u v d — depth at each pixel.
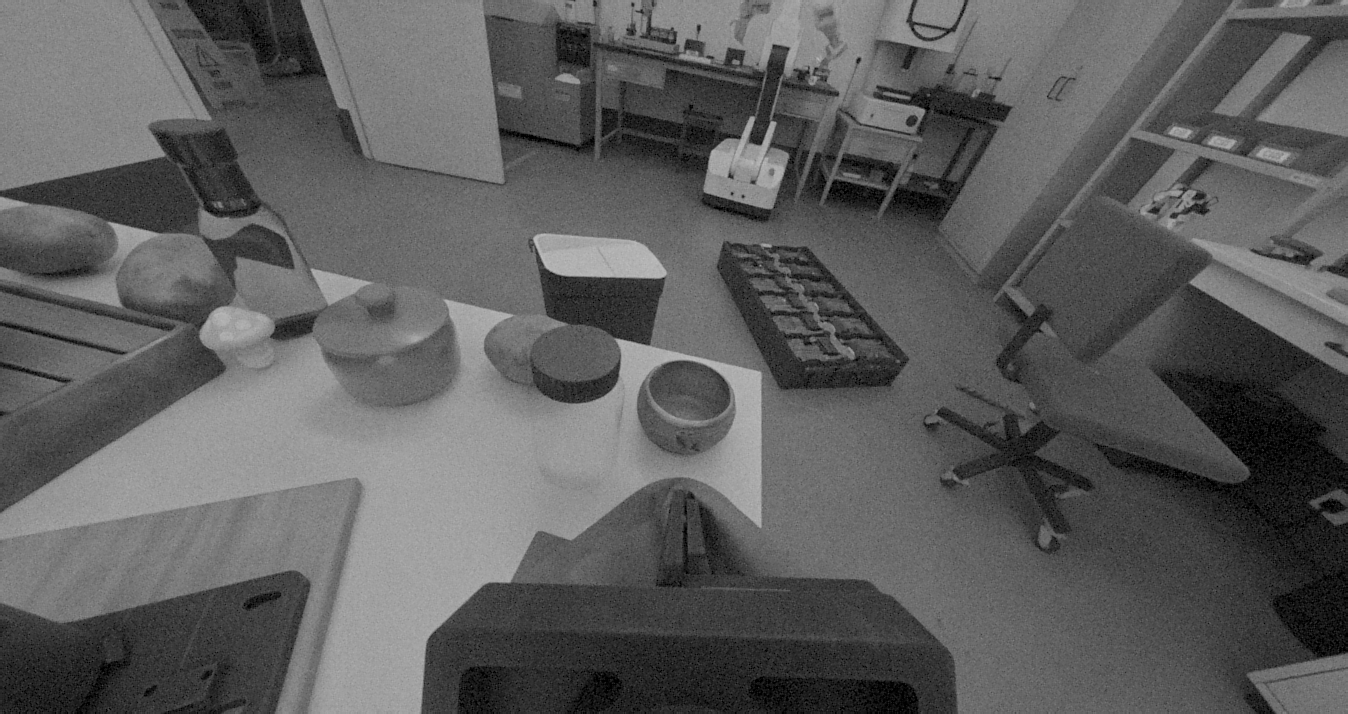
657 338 1.659
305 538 0.246
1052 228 2.126
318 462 0.296
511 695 0.087
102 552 0.226
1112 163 1.893
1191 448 0.915
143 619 0.200
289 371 0.354
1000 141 2.629
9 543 0.222
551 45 3.117
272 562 0.234
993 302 2.429
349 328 0.302
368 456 0.306
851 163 3.691
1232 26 1.698
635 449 0.348
